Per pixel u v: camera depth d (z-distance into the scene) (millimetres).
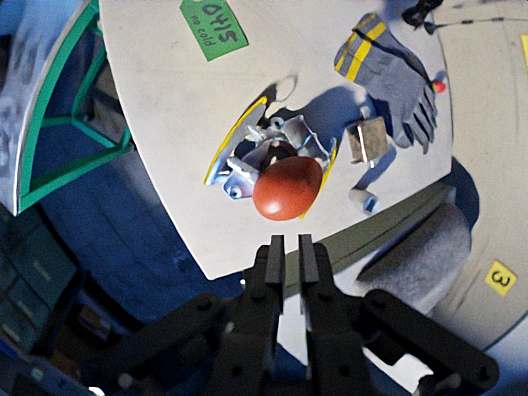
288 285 358
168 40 150
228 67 178
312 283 68
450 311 478
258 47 174
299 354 459
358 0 158
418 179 296
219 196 232
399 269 287
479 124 247
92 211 965
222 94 189
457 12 134
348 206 279
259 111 194
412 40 190
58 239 935
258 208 192
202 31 154
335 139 223
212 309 58
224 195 233
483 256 318
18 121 134
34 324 422
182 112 187
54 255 815
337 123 227
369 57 187
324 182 240
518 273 181
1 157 135
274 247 91
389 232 353
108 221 1016
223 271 277
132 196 1001
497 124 196
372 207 242
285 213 182
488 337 250
